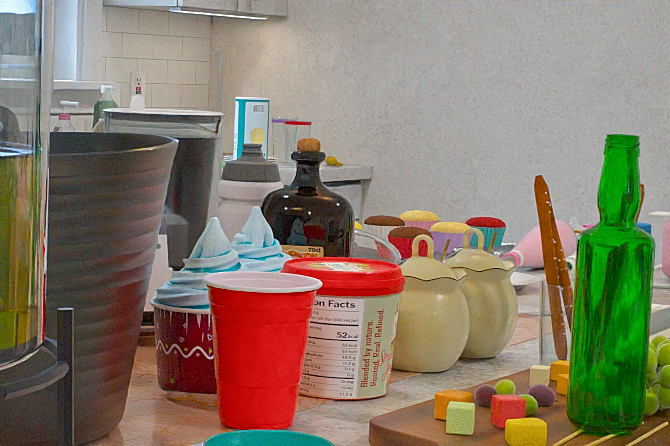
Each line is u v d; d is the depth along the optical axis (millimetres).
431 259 1510
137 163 1113
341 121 4854
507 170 4568
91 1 4555
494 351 1585
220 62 4914
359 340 1349
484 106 4594
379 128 4785
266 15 4893
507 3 4535
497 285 1574
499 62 4560
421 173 4718
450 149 4661
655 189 4335
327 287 1336
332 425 1263
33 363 1089
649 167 4340
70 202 1073
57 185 1062
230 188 1722
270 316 1206
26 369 1087
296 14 4916
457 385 1447
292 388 1234
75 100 4534
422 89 4698
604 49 4388
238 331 1211
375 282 1344
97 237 1098
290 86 4945
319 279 1341
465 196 4645
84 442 1151
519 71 4528
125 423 1236
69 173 1065
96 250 1101
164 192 1183
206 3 4554
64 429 615
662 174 4322
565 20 4444
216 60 5089
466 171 4638
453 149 4656
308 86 4910
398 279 1367
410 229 2267
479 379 1480
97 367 1135
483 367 1542
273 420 1226
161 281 1561
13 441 1097
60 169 1059
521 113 4533
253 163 1725
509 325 1580
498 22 4554
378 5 4760
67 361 613
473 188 4630
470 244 2490
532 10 4495
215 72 5094
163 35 4878
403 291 1485
